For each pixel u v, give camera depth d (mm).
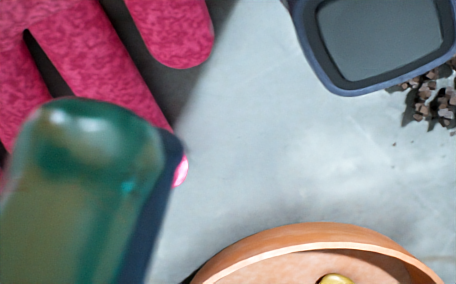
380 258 361
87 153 70
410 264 339
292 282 365
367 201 344
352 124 317
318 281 366
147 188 71
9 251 61
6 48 266
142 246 67
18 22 259
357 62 151
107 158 70
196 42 271
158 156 74
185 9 263
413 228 357
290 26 287
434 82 302
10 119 284
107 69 275
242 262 329
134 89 283
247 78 299
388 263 363
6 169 71
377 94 309
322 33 146
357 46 149
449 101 307
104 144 71
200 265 359
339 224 346
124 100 283
